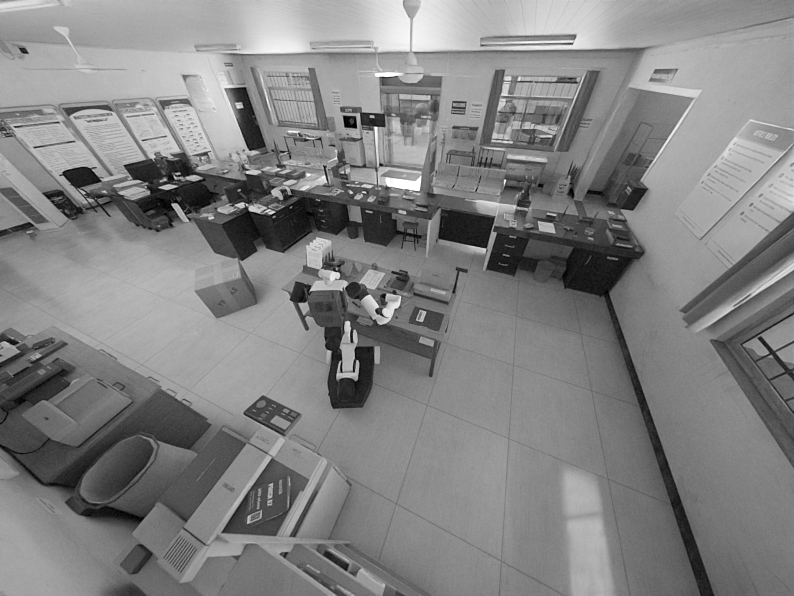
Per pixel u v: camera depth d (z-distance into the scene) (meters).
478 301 3.497
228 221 3.721
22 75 4.518
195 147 7.148
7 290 3.592
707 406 1.807
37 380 1.682
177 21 2.393
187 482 1.123
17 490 1.189
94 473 1.450
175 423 1.939
